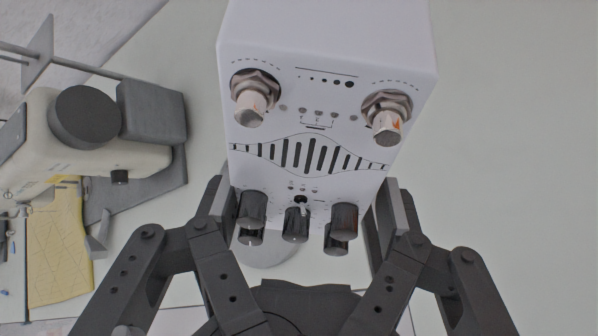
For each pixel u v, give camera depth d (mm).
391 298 116
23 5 734
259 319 105
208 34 653
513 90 330
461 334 127
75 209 897
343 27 109
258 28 104
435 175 367
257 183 160
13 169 573
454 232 352
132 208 773
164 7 754
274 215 184
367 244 434
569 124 302
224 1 632
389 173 398
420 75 104
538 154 314
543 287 305
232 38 101
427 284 145
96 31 845
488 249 333
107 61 903
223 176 169
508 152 329
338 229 159
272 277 517
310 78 108
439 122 369
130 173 652
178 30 715
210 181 172
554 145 308
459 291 130
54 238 1013
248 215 157
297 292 123
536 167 314
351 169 145
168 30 738
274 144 136
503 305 122
